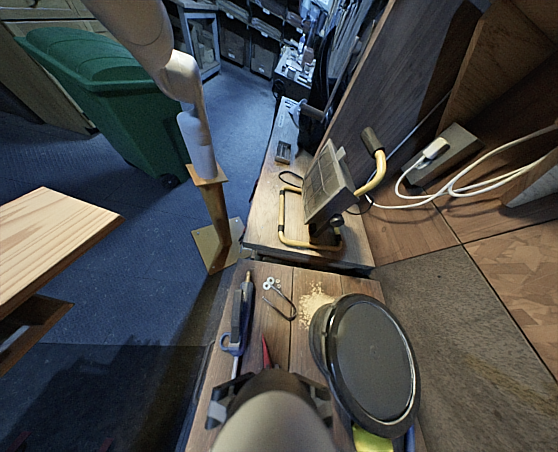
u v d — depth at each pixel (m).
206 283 1.047
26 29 0.887
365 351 0.226
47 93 1.093
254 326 0.292
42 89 1.074
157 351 0.806
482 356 0.239
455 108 0.302
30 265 0.190
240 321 0.265
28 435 0.561
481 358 0.240
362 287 0.421
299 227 0.464
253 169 1.852
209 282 1.056
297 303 0.342
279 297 0.336
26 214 0.215
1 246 0.190
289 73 1.376
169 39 0.201
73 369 0.694
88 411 0.651
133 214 1.132
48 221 0.218
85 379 0.690
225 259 1.162
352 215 0.584
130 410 0.685
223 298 1.032
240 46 3.607
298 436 0.052
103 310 0.822
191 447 0.199
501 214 0.251
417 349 0.326
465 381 0.251
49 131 1.266
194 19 3.364
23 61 0.946
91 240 0.228
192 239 1.174
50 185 1.058
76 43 0.704
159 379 0.759
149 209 1.190
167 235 1.131
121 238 1.026
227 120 2.258
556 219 0.204
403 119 0.379
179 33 2.170
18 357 0.191
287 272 0.373
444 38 0.265
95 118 0.910
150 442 0.659
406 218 0.413
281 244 0.411
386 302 0.419
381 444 0.222
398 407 0.202
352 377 0.203
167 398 0.736
